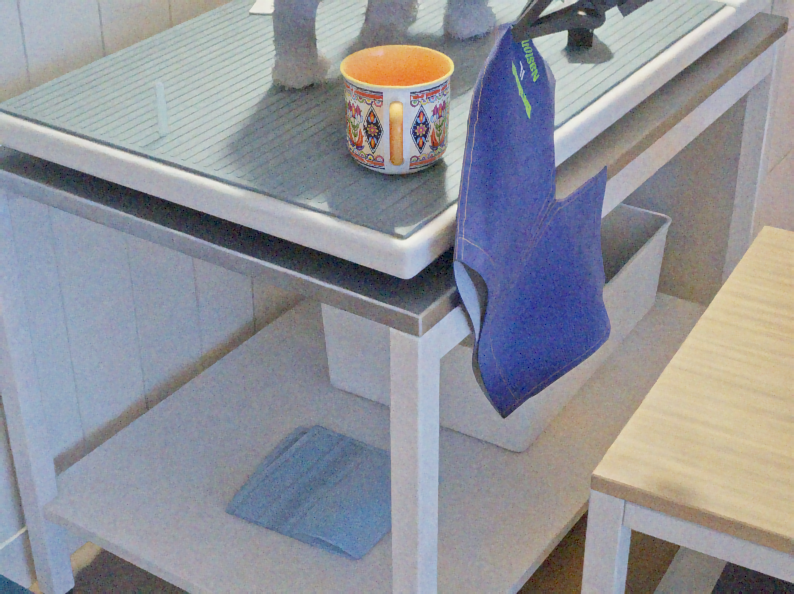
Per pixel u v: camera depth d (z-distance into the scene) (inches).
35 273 57.37
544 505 58.44
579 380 64.96
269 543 56.44
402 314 41.15
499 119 42.86
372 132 43.43
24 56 53.52
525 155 44.43
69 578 61.43
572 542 65.11
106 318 62.00
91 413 63.02
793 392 45.86
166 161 45.70
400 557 46.23
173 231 45.46
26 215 55.98
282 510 57.51
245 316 71.17
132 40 58.24
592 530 43.27
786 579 40.46
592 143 51.15
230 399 65.17
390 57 45.40
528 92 44.10
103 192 47.87
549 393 61.73
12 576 61.37
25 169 49.47
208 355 69.41
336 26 56.51
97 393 62.97
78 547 64.76
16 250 52.93
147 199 47.39
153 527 57.31
